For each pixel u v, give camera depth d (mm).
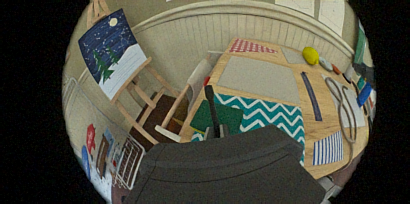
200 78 414
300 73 258
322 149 101
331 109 154
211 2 344
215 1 337
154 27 534
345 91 178
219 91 229
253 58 317
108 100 587
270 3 285
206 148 51
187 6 376
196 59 681
